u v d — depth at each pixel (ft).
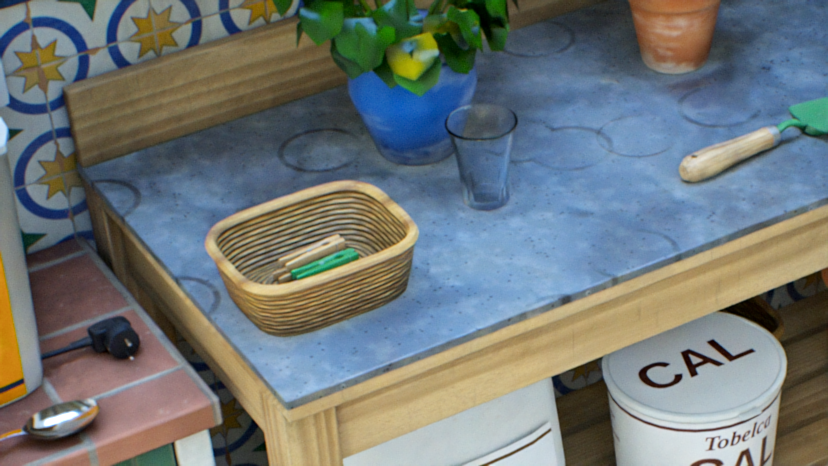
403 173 7.989
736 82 8.431
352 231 7.589
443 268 7.474
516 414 8.442
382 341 7.142
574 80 8.497
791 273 8.056
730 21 8.837
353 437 7.312
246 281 7.048
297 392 6.937
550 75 8.537
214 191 7.942
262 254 7.479
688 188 7.824
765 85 8.403
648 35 8.397
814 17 8.835
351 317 7.257
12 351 7.357
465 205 7.794
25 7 7.718
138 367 7.618
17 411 7.441
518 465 8.549
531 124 8.237
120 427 7.345
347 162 8.068
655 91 8.400
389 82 7.505
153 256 7.656
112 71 8.017
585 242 7.568
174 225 7.767
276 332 7.168
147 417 7.384
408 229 7.272
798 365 10.165
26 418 7.407
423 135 7.882
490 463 8.455
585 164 7.987
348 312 7.229
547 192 7.842
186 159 8.134
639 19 8.378
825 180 7.829
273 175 8.015
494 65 8.621
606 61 8.609
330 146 8.167
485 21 7.832
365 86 7.780
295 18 8.297
